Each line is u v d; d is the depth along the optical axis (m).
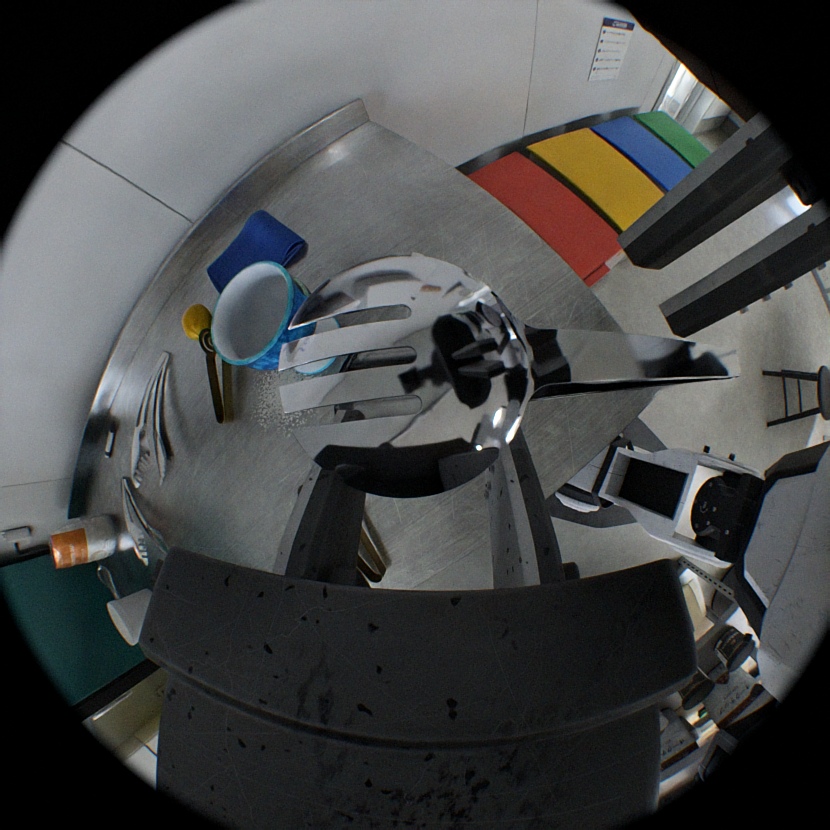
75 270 0.210
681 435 1.059
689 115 0.720
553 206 0.595
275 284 0.282
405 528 0.358
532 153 0.608
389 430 0.070
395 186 0.361
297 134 0.324
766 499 0.168
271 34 0.114
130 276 0.339
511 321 0.081
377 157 0.366
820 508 0.074
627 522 0.946
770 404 0.933
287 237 0.362
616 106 0.567
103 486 0.478
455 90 0.400
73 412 0.387
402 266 0.077
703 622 0.894
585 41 0.234
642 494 0.462
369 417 0.137
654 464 0.455
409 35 0.212
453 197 0.350
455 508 0.349
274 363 0.262
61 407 0.339
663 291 1.065
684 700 0.411
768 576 0.119
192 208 0.343
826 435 0.754
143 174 0.203
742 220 0.904
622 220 0.566
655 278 1.070
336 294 0.074
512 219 0.339
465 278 0.080
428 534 0.354
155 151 0.185
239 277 0.242
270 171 0.361
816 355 0.783
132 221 0.256
